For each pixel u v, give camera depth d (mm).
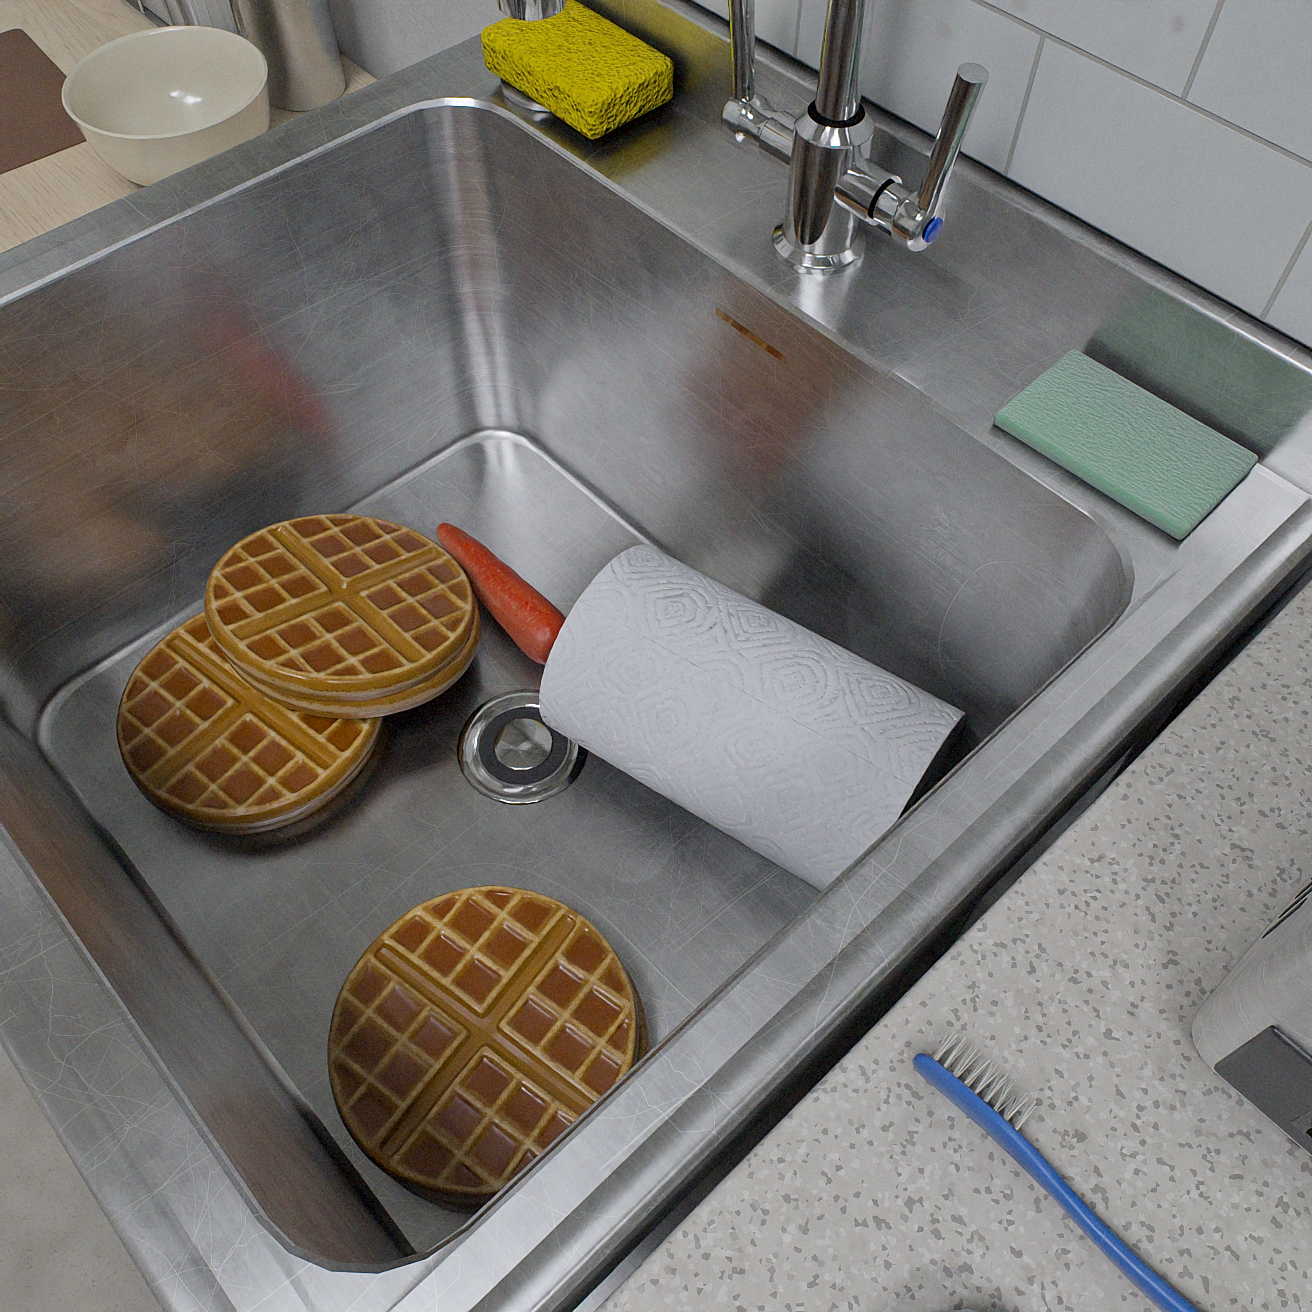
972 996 441
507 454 976
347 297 815
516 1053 672
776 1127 416
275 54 990
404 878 768
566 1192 403
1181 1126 415
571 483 958
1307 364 543
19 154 994
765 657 700
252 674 749
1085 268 600
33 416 709
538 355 898
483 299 885
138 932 616
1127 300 592
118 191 969
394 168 779
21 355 681
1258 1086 392
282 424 843
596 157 730
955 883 464
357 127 747
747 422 744
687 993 727
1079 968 447
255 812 753
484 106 764
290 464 870
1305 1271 390
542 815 794
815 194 634
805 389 684
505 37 741
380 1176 669
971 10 576
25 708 814
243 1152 445
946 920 470
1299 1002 354
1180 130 532
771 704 685
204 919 752
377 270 819
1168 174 548
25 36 1095
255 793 760
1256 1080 391
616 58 729
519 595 848
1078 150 576
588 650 719
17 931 454
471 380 942
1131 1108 419
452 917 713
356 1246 525
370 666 759
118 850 777
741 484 787
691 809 734
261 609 778
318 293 797
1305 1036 361
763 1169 407
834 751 670
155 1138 412
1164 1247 394
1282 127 498
